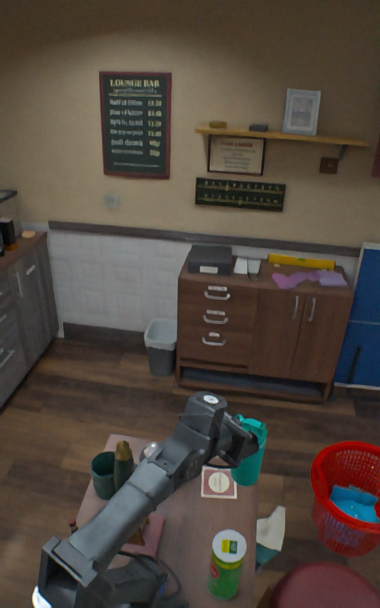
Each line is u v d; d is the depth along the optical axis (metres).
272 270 2.456
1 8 2.147
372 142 2.206
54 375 2.829
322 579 1.083
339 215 2.431
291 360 2.465
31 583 1.613
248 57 2.105
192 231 2.628
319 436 2.428
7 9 2.146
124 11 2.080
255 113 2.236
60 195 2.650
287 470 2.208
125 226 2.673
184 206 2.558
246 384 2.703
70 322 3.134
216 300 2.348
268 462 2.255
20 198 2.703
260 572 1.699
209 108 2.261
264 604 1.176
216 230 2.600
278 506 1.996
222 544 0.760
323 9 1.937
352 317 2.588
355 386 2.654
